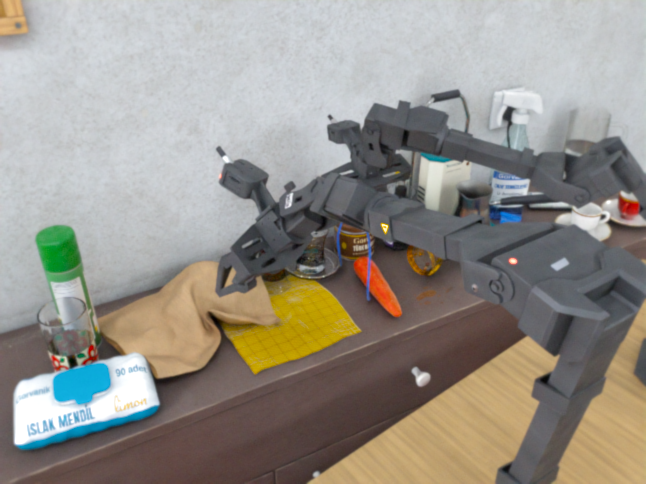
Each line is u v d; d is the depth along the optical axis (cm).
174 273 117.7
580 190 83.0
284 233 74.7
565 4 132.5
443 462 84.3
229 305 108.2
